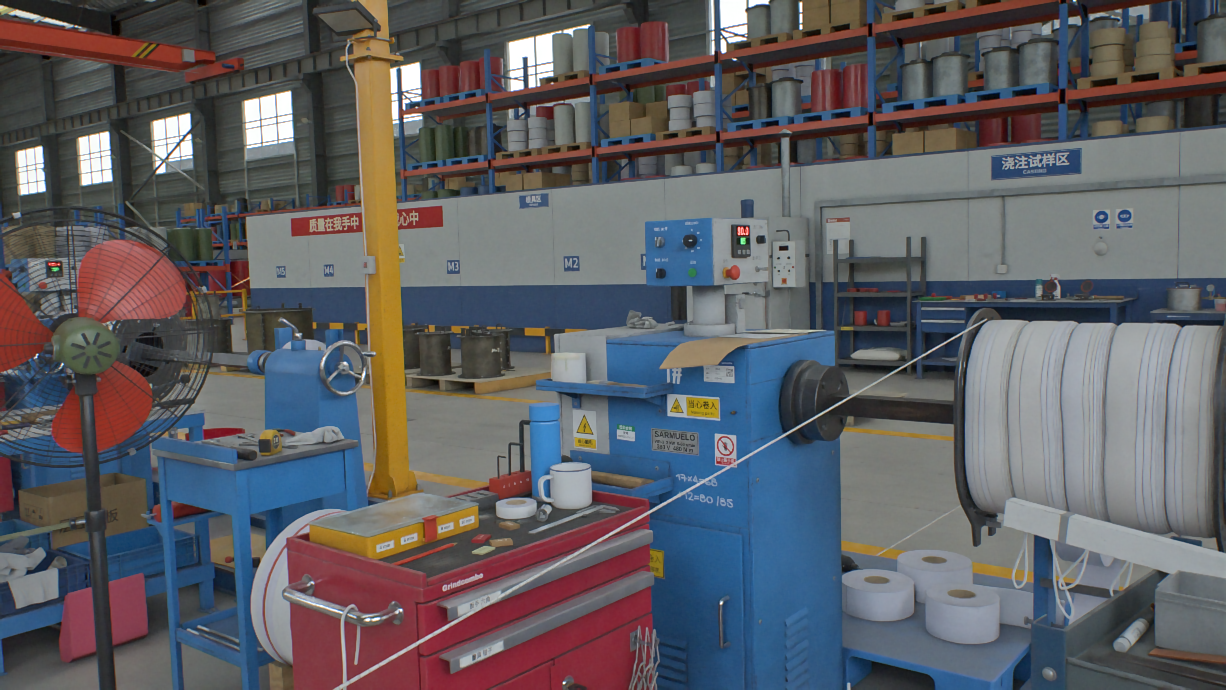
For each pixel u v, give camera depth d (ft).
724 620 8.260
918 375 34.557
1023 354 6.990
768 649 8.312
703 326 8.808
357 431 12.929
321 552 5.993
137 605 11.854
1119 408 6.536
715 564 8.271
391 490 18.952
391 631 5.612
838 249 38.618
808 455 8.776
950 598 10.126
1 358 7.738
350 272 57.736
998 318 7.748
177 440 9.677
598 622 6.573
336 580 5.916
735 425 8.085
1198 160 30.894
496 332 36.727
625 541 6.613
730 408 8.101
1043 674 3.747
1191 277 31.270
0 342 7.871
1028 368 6.919
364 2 18.281
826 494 9.072
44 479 14.655
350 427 12.845
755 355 8.014
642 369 8.629
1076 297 31.653
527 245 48.853
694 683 8.507
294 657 6.279
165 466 9.956
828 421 8.338
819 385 8.192
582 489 7.013
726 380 8.100
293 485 9.625
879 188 37.397
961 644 9.927
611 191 45.334
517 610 5.983
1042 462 6.864
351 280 57.738
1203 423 6.250
